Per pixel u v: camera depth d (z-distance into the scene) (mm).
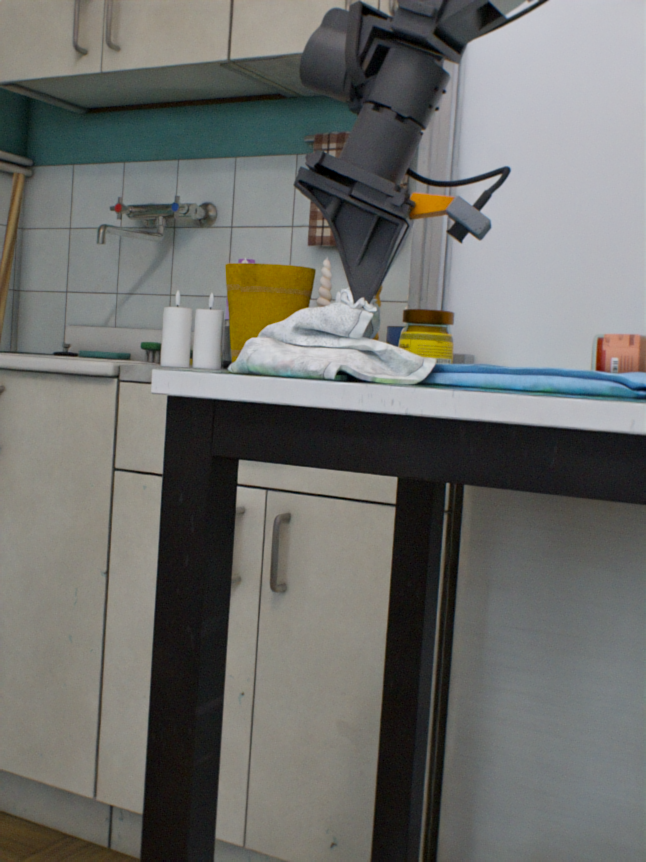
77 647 1998
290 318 962
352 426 900
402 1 931
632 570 1458
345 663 1728
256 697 1810
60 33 2358
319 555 1748
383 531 1692
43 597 2037
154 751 999
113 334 2658
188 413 976
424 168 1446
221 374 948
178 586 984
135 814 2000
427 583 1438
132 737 1939
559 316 1404
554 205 1405
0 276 2525
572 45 1391
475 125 1453
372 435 892
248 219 2475
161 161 2592
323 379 914
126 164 2644
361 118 968
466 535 1575
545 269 1412
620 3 1362
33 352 2799
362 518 1709
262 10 2107
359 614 1714
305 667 1763
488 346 1449
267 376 942
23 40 2410
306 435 920
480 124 1450
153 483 1908
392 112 953
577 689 1497
